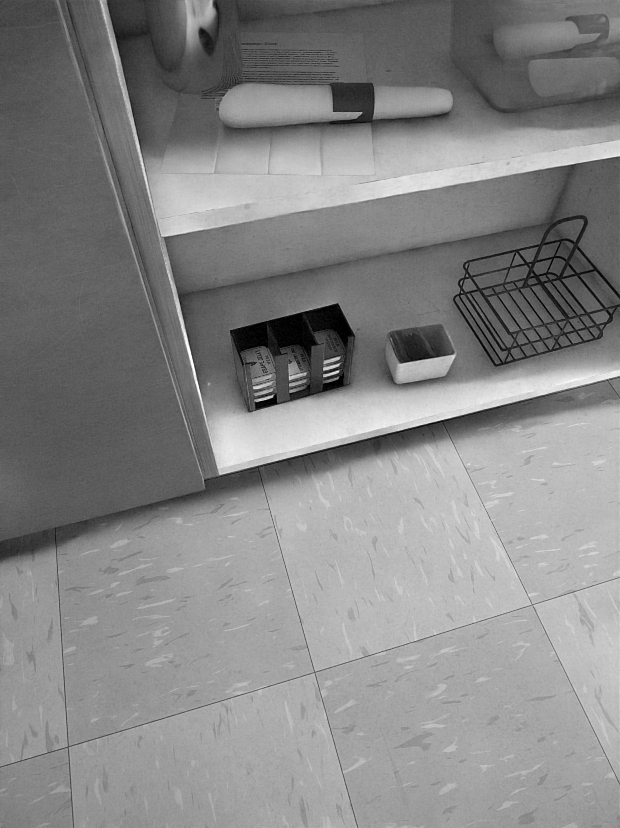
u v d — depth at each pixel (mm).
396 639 761
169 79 545
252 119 499
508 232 1025
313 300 932
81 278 440
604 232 914
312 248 937
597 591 796
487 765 682
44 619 773
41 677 733
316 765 682
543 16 650
